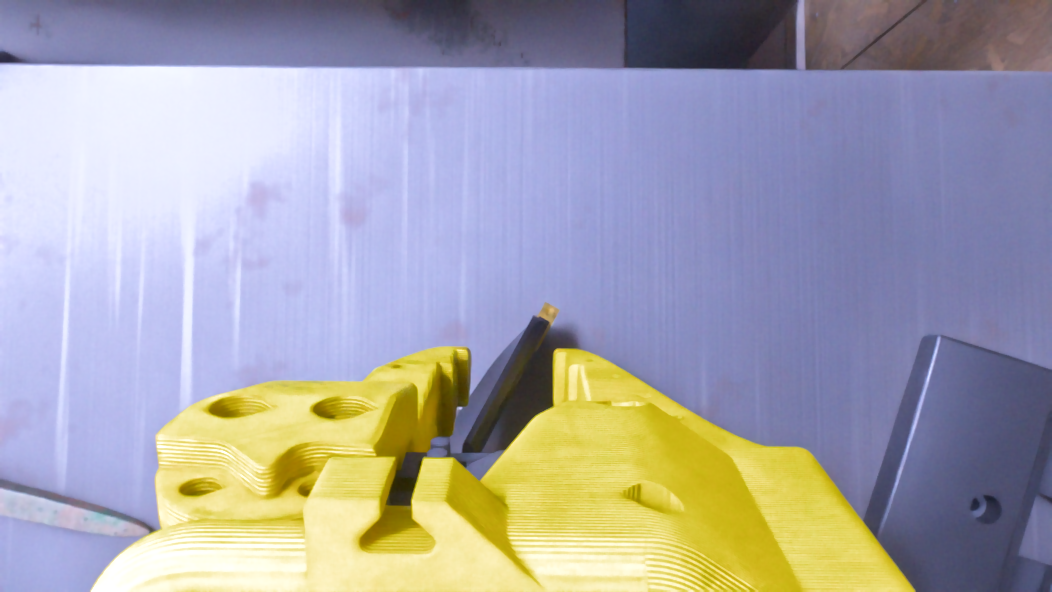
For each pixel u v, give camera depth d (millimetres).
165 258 170
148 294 169
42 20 416
